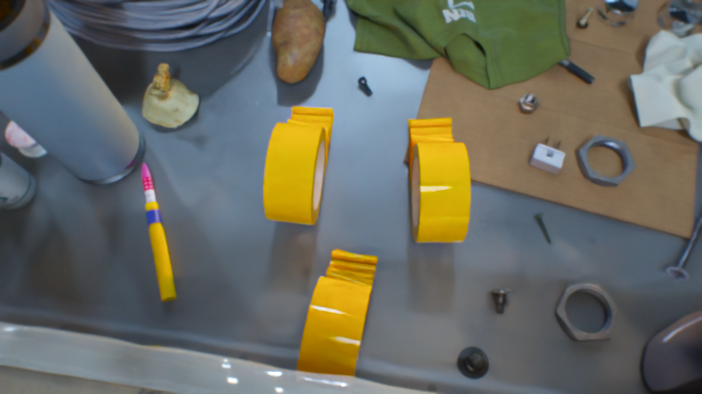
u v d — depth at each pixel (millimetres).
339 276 488
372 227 548
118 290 523
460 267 532
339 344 398
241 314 515
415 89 610
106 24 577
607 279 528
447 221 471
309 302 519
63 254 537
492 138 581
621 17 626
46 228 547
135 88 611
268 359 499
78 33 633
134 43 628
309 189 472
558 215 553
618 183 546
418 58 617
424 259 535
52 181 567
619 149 564
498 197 561
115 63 623
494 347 503
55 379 407
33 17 375
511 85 607
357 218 552
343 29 642
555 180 563
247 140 586
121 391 404
